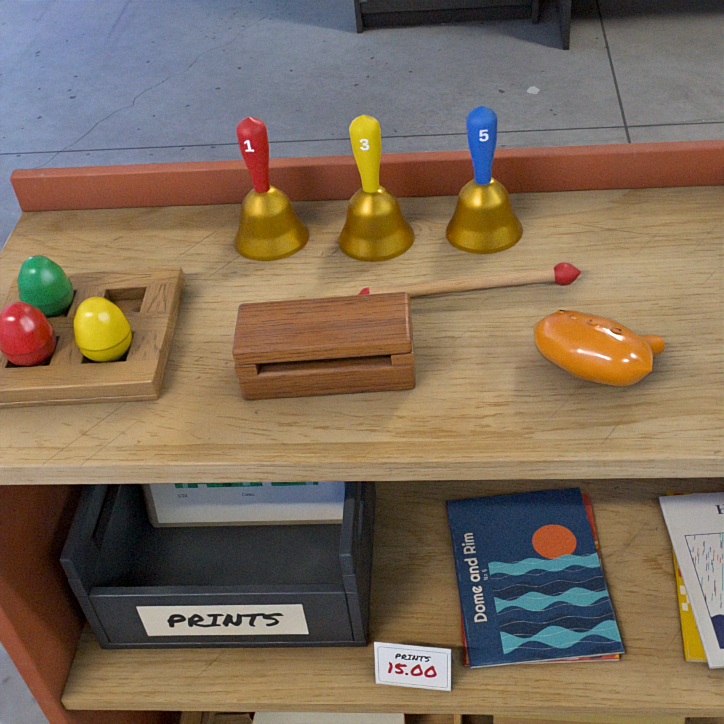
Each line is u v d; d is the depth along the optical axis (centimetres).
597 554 107.5
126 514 110.3
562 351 73.5
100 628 102.2
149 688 101.1
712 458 70.0
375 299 77.4
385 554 110.8
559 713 97.0
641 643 100.3
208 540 113.0
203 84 307.4
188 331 84.7
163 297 85.1
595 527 111.1
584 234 90.1
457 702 97.3
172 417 77.3
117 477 75.1
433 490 116.9
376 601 106.4
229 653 103.3
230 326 84.7
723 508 110.6
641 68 291.9
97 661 103.9
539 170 93.9
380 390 77.1
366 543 104.9
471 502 114.1
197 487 111.6
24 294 83.0
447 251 89.9
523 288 85.2
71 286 84.7
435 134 274.2
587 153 92.5
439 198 96.2
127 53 328.0
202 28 337.4
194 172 96.2
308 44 321.8
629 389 75.4
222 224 96.0
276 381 76.3
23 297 83.2
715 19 311.0
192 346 83.2
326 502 111.7
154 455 74.5
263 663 102.1
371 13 324.4
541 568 106.8
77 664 103.8
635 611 103.0
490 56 305.3
